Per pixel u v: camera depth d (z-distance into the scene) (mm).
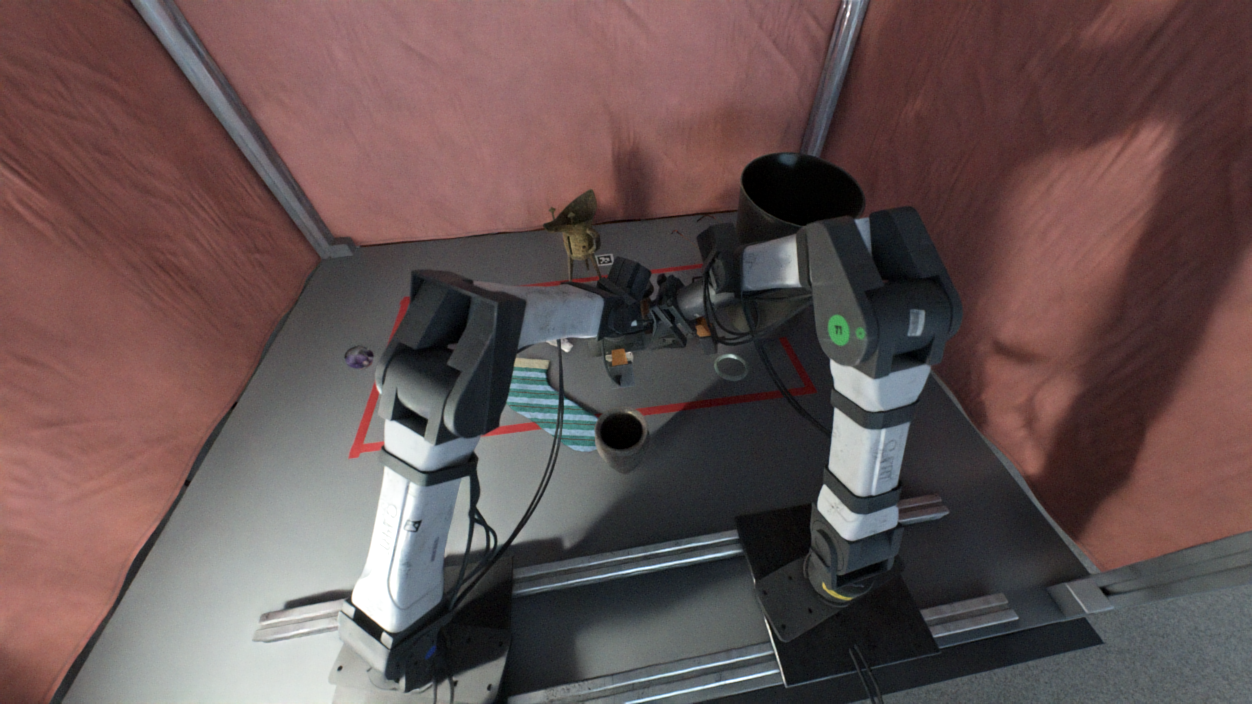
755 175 775
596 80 900
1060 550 585
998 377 668
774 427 721
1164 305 460
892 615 503
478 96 880
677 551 564
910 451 688
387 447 343
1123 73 470
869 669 460
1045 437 615
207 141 780
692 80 930
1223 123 404
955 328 324
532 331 400
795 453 687
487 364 325
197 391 699
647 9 818
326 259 1057
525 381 784
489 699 446
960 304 318
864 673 497
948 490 644
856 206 679
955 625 501
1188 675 1139
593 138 989
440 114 898
